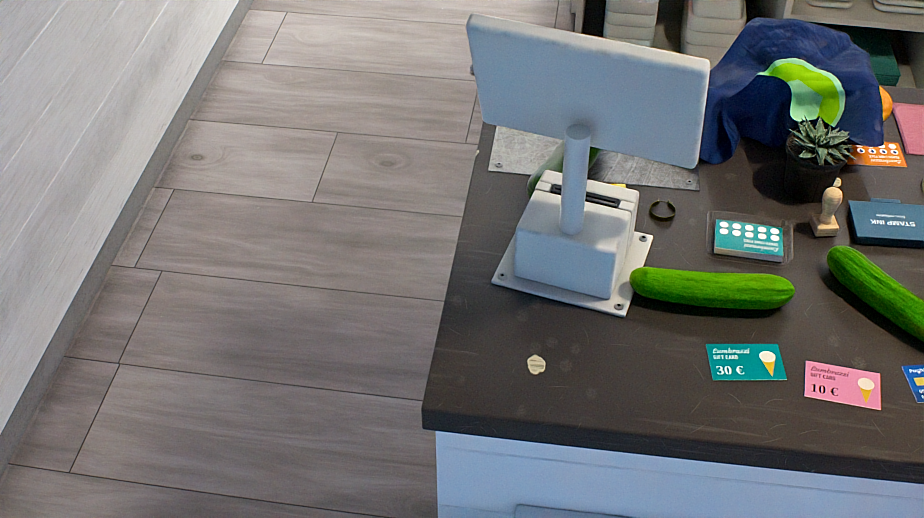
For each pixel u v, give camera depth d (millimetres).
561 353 1271
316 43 3418
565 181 1236
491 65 1183
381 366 2458
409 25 3491
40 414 2357
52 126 2320
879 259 1382
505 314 1317
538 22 3501
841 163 1412
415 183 2921
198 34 3134
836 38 1552
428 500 2200
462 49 3388
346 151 3022
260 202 2868
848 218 1440
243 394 2400
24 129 2201
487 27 1132
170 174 2954
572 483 1308
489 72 1196
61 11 2304
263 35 3454
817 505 1269
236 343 2509
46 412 2361
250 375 2439
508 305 1328
